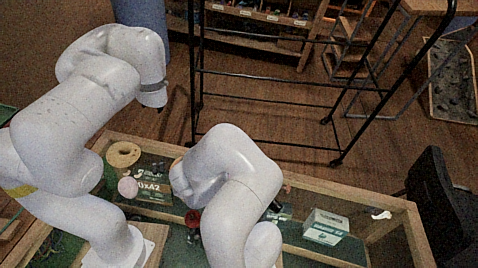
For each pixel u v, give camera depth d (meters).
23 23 1.851
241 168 0.443
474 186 2.261
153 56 0.500
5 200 0.858
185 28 3.028
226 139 0.446
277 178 0.455
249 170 0.441
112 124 2.305
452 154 2.456
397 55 3.424
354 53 2.906
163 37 2.670
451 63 2.973
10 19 1.789
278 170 0.462
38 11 1.888
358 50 2.948
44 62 2.058
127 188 0.880
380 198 1.015
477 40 3.066
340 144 2.410
